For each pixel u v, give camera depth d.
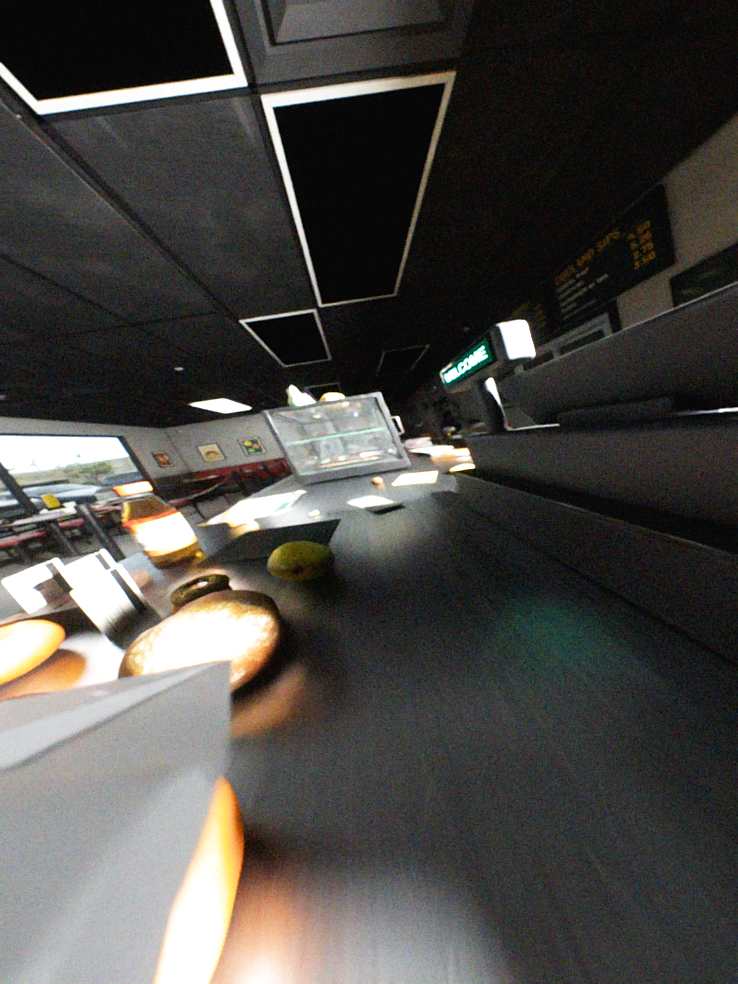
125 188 0.950
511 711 0.126
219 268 1.411
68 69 0.654
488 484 0.321
